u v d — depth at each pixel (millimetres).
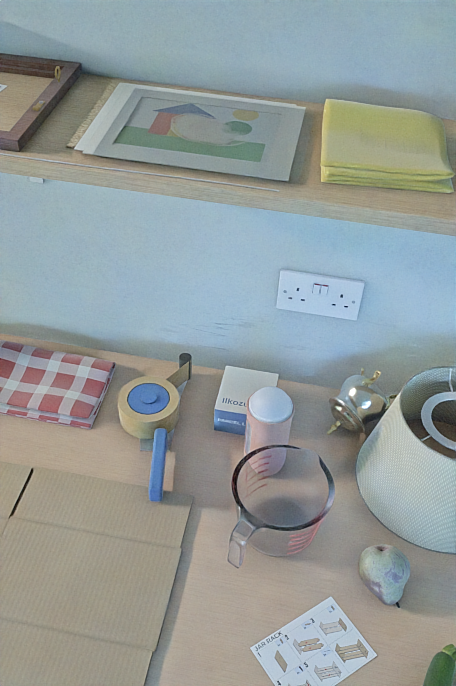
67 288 1396
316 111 1034
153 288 1355
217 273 1303
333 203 865
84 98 1032
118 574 1107
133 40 1043
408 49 982
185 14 1005
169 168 906
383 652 1045
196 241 1264
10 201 1279
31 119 946
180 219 1239
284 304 1311
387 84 1019
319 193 879
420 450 1101
